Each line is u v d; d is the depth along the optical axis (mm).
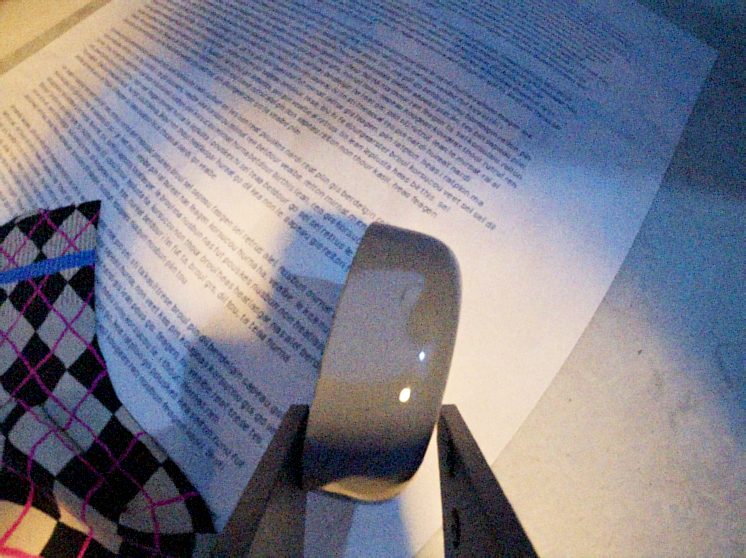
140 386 132
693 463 126
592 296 146
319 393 71
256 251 150
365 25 191
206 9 198
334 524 120
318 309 143
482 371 137
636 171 166
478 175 162
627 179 164
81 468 106
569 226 156
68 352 131
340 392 71
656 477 124
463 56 184
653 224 158
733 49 206
